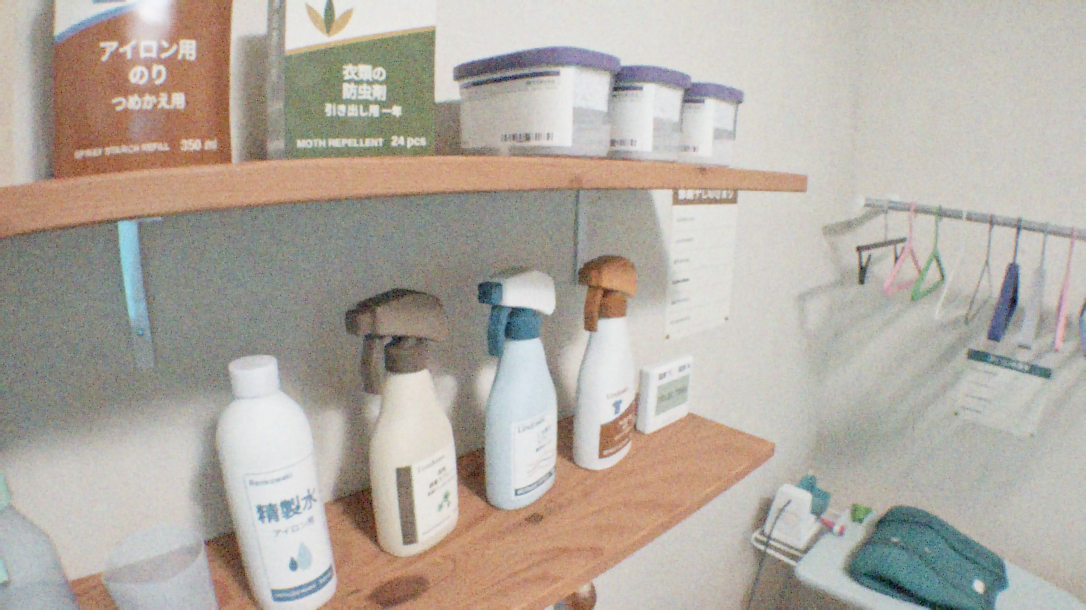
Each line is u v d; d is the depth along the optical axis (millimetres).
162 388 422
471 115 480
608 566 489
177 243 410
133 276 387
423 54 406
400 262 555
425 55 408
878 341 1335
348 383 544
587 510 552
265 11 411
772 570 1522
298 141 361
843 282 1382
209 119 312
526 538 507
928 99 1130
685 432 720
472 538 504
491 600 426
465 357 634
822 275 1282
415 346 451
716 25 818
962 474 1206
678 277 870
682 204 840
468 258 609
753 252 1023
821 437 1492
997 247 1080
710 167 466
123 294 388
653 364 708
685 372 735
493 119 460
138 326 396
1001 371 1110
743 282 1018
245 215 444
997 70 995
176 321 422
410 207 549
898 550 1018
